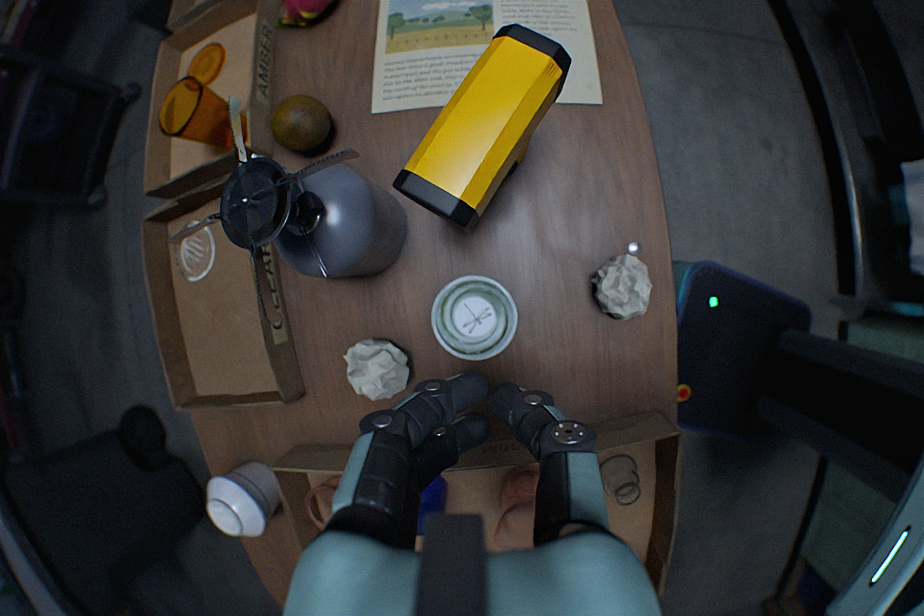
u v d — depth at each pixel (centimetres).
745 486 114.0
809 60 95.8
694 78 103.5
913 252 52.9
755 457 112.8
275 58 40.9
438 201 22.4
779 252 106.1
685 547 118.1
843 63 73.3
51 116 114.1
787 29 95.3
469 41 38.7
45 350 144.6
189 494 125.1
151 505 100.8
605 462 41.7
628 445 34.7
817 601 83.0
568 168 39.6
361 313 42.8
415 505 14.7
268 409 45.1
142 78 120.0
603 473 41.8
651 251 39.6
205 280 44.0
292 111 33.6
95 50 122.3
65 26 124.9
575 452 14.4
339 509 10.3
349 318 42.9
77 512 63.3
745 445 112.8
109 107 104.4
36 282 140.9
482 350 40.5
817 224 103.3
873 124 69.2
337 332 43.2
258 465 44.9
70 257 133.3
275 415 45.1
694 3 99.5
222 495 36.3
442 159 22.2
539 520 11.5
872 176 80.4
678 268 93.8
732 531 116.0
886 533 17.6
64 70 67.4
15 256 144.7
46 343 143.7
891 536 16.6
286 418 44.9
